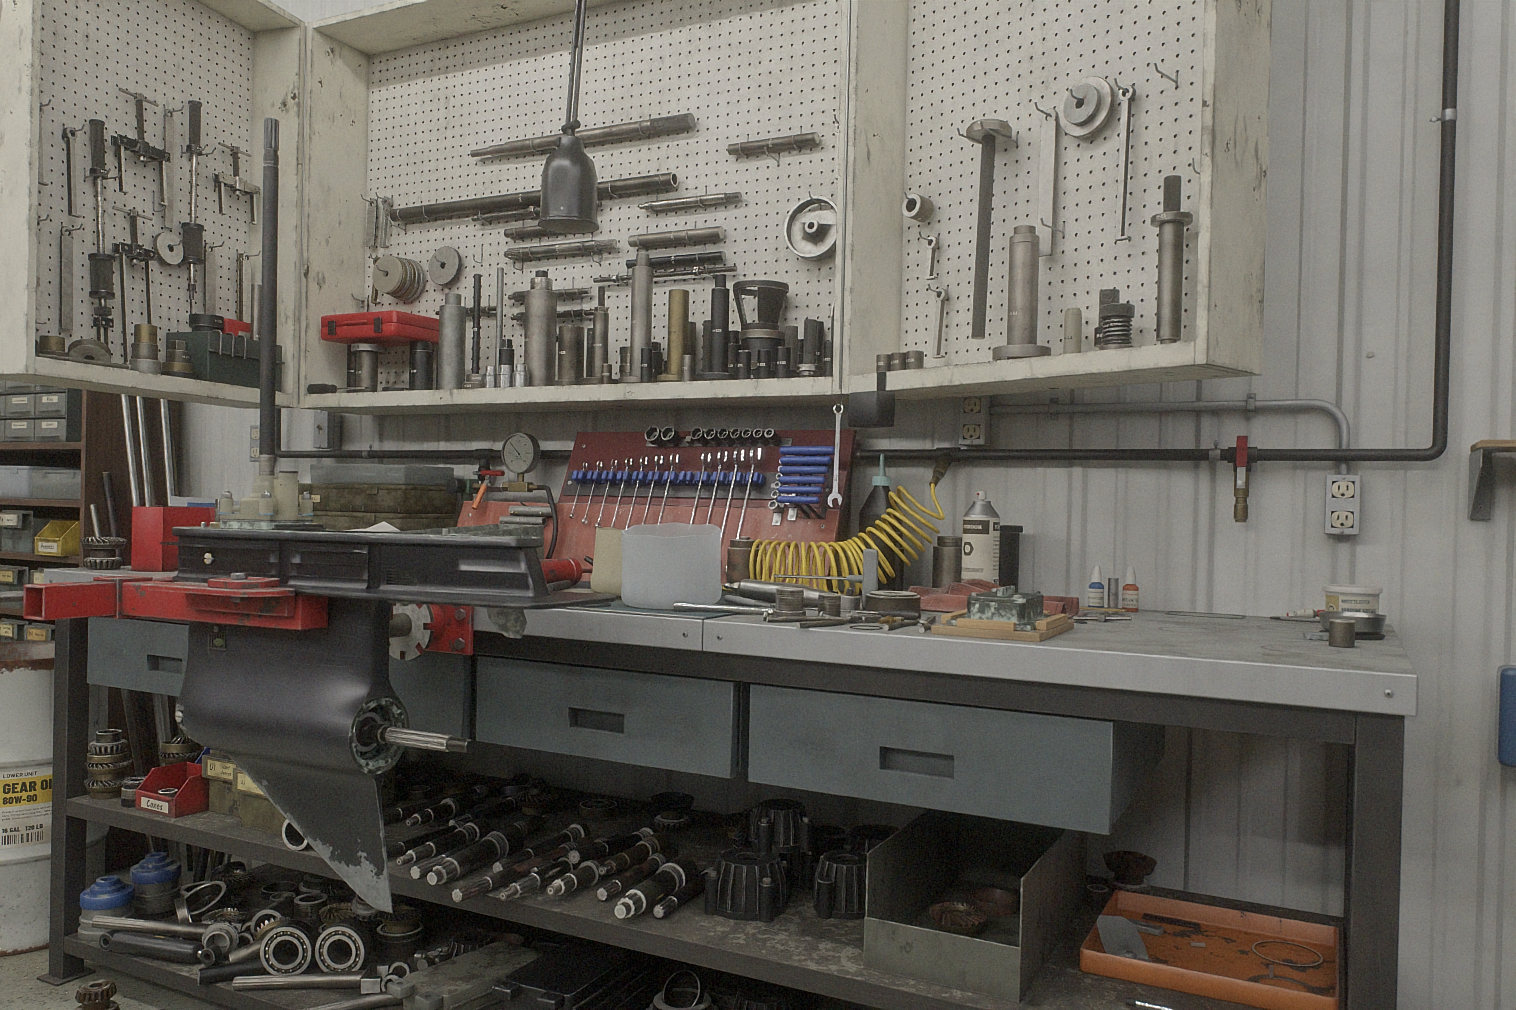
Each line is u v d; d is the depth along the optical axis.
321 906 2.435
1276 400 1.993
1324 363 1.981
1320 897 1.980
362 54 2.946
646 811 2.472
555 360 2.583
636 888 1.842
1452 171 1.852
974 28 2.099
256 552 1.655
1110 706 1.460
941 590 2.044
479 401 2.554
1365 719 1.326
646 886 1.856
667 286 2.547
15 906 2.601
